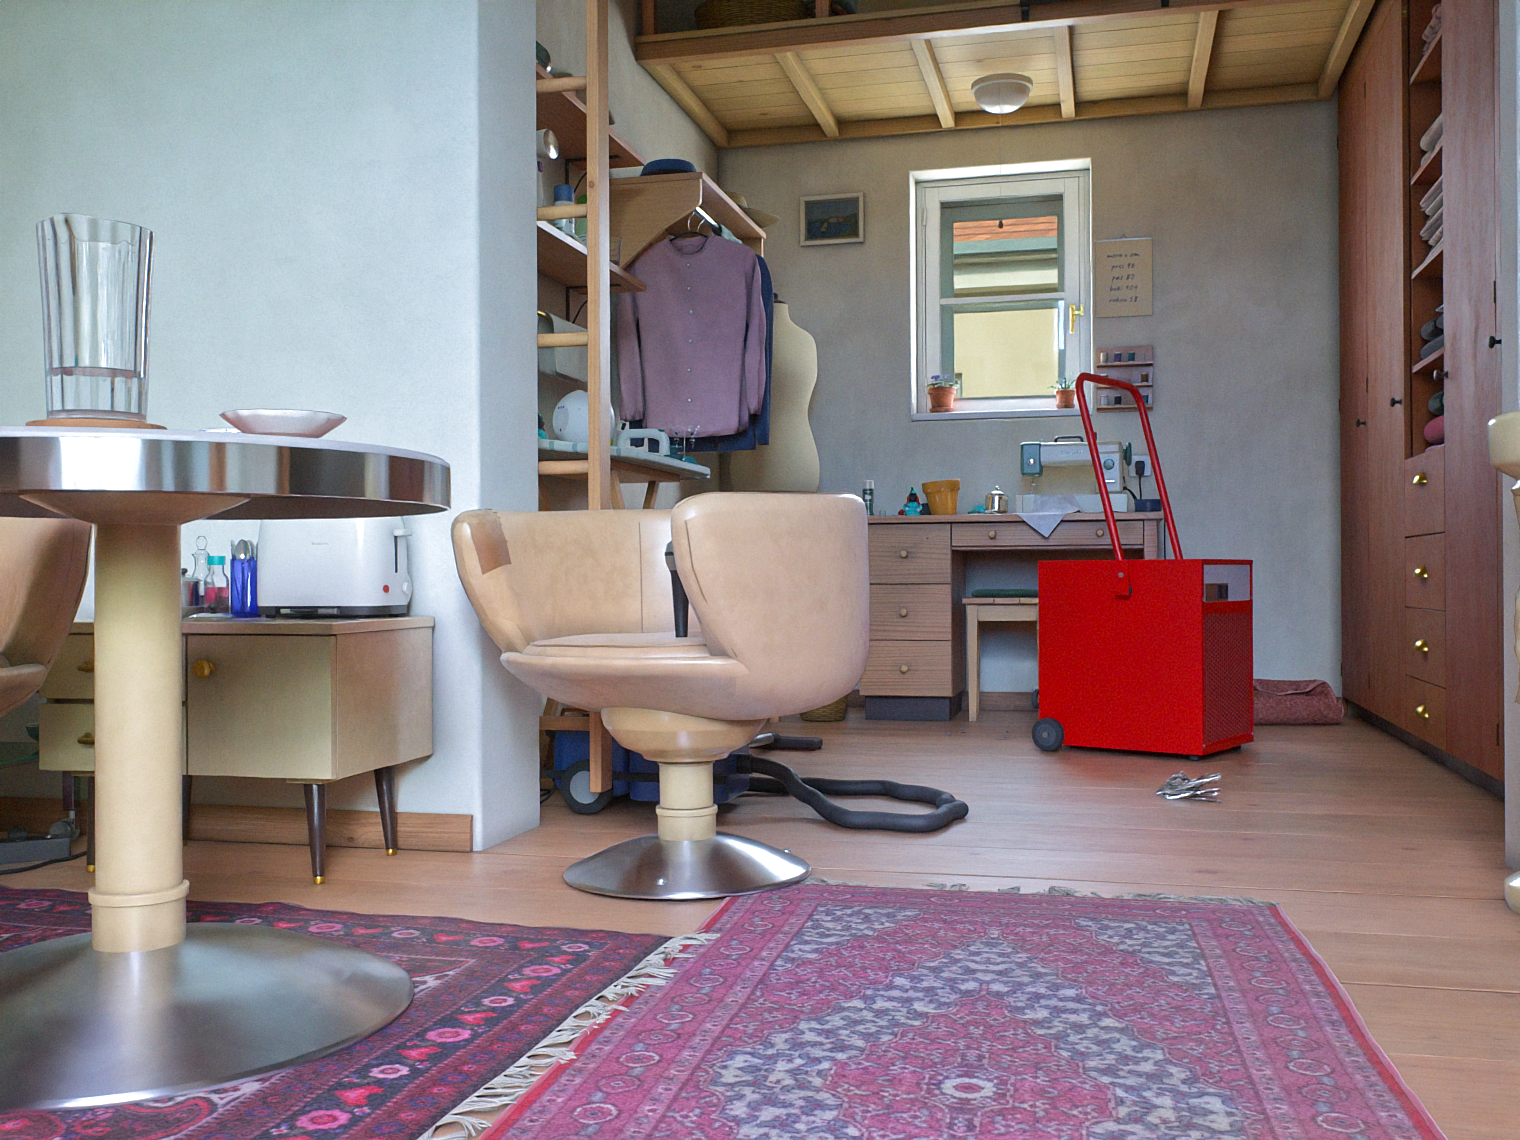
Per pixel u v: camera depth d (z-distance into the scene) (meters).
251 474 1.442
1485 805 3.235
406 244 2.801
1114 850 2.735
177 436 1.403
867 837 2.884
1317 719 4.950
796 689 2.285
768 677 2.248
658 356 4.533
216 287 2.905
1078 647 4.228
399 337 2.805
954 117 5.567
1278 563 5.323
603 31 3.076
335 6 2.840
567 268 3.953
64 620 2.161
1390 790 3.464
